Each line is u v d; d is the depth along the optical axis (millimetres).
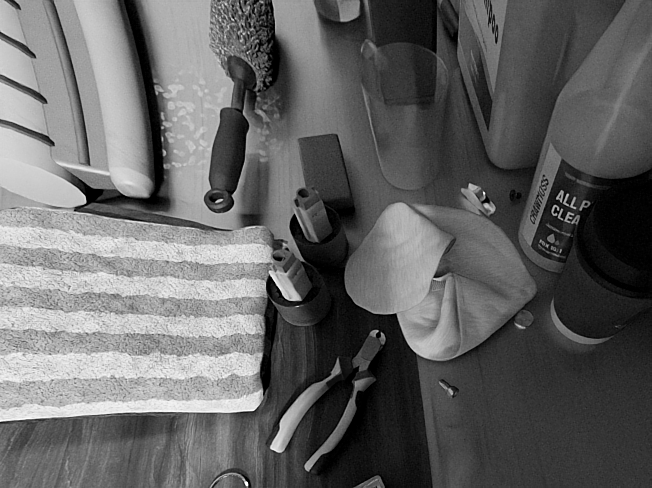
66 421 349
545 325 394
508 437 354
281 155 457
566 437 356
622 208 292
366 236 422
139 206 426
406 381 369
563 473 345
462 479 341
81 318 311
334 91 494
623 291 289
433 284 404
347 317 389
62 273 322
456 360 378
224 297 346
